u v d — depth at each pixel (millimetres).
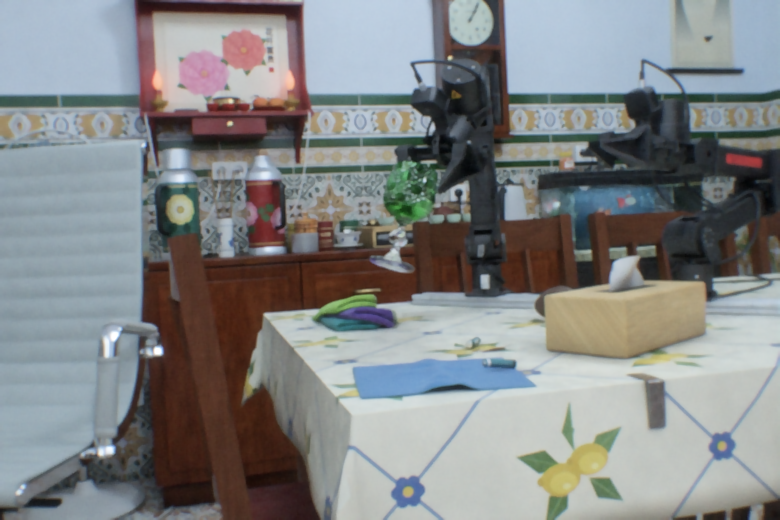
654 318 985
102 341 1452
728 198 1426
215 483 1047
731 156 1362
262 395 2596
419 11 3162
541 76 3314
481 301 1559
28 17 2775
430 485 747
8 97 2757
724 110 3553
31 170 1757
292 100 2918
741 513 1998
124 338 1657
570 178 2994
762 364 872
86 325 1673
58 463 1317
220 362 952
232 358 2566
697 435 829
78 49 2823
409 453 742
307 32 3043
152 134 2757
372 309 1305
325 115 3062
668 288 1029
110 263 1687
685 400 825
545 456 777
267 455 2605
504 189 2908
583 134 3365
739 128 3577
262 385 1649
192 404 2536
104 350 1447
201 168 2941
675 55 3481
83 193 1729
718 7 3534
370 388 836
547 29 3316
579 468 786
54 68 2803
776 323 1162
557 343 1006
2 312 1710
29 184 1751
